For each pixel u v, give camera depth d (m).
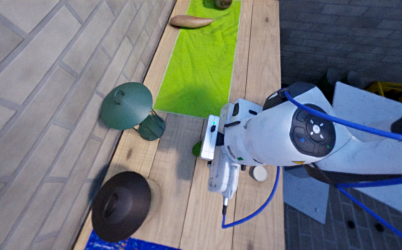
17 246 0.356
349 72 1.263
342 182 0.293
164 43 0.794
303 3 0.942
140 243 0.461
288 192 1.212
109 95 0.442
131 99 0.416
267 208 0.489
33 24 0.320
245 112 0.384
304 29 1.080
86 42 0.433
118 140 0.620
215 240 0.459
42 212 0.389
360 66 1.266
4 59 0.289
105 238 0.362
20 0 0.299
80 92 0.435
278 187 0.512
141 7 0.653
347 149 0.296
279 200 0.497
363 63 1.237
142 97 0.431
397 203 0.511
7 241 0.338
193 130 0.600
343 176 0.289
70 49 0.394
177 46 0.783
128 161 0.557
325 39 1.117
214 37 0.803
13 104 0.308
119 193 0.376
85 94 0.451
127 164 0.553
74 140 0.438
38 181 0.369
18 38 0.302
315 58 1.275
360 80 1.236
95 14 0.449
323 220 1.137
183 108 0.639
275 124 0.257
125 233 0.362
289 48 1.236
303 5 0.951
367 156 0.263
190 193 0.511
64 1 0.368
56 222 0.427
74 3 0.390
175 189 0.517
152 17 0.746
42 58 0.341
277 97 0.321
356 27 1.009
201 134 0.594
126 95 0.417
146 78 0.707
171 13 0.947
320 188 1.220
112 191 0.381
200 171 0.538
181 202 0.501
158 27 0.816
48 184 0.391
